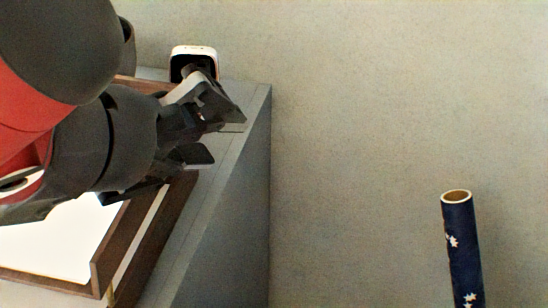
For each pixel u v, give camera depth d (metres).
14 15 0.426
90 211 1.064
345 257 1.634
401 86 1.418
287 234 1.636
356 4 1.359
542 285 1.566
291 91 1.470
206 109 0.749
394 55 1.391
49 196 0.621
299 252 1.653
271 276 1.701
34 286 0.979
